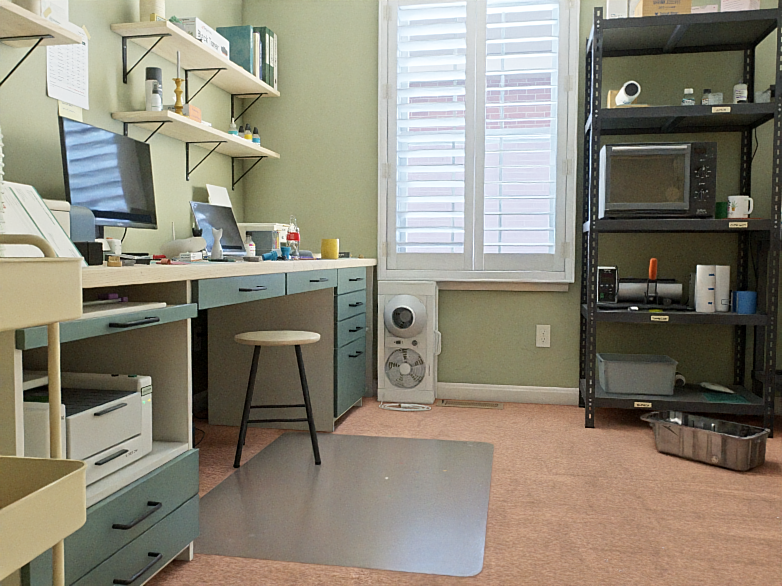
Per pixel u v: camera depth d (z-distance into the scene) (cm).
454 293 363.7
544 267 348.9
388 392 357.3
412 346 353.5
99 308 143.7
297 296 298.0
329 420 297.9
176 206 312.5
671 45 323.1
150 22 258.0
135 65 269.6
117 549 138.9
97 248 155.1
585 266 349.4
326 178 374.7
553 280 346.4
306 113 375.1
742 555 177.8
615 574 166.9
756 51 328.3
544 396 355.5
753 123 322.3
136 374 173.3
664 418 282.9
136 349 172.9
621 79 341.3
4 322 79.9
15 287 81.7
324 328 296.2
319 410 298.6
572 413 334.4
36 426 126.7
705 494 222.8
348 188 372.5
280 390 301.8
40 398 144.2
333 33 369.8
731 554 178.4
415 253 362.1
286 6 374.4
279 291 226.2
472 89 351.4
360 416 326.0
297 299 298.1
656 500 217.1
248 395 249.9
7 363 113.1
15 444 113.6
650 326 344.4
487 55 346.1
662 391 309.3
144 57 284.9
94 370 175.7
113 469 145.7
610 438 289.6
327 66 371.4
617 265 346.2
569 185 343.0
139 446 155.3
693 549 181.3
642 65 339.0
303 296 297.4
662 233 341.1
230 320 304.9
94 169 221.1
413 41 353.4
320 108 373.4
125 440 151.2
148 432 159.6
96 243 154.8
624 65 340.7
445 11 352.0
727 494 222.9
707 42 325.5
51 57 229.8
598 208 300.7
